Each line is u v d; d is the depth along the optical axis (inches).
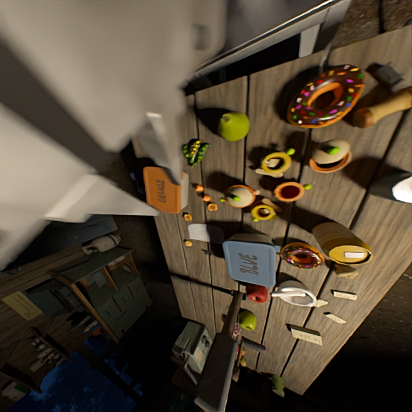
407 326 42.17
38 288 65.18
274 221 15.20
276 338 24.57
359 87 8.12
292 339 22.92
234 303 21.37
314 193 12.53
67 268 74.31
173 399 60.80
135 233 81.48
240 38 13.97
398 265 12.40
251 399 56.54
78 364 321.19
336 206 12.30
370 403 64.69
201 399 12.23
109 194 2.34
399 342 45.50
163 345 171.35
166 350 174.90
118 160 60.31
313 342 20.17
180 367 66.24
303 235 14.61
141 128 2.66
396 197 8.80
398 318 42.18
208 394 12.47
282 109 10.90
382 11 21.94
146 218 70.73
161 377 97.56
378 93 8.76
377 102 8.93
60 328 80.75
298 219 14.09
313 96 9.23
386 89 8.57
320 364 22.88
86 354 106.03
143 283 110.18
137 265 99.84
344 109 8.75
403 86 8.29
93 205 2.04
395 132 9.39
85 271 71.23
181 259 25.52
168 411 57.73
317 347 21.36
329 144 9.14
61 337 81.73
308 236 14.45
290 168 12.42
